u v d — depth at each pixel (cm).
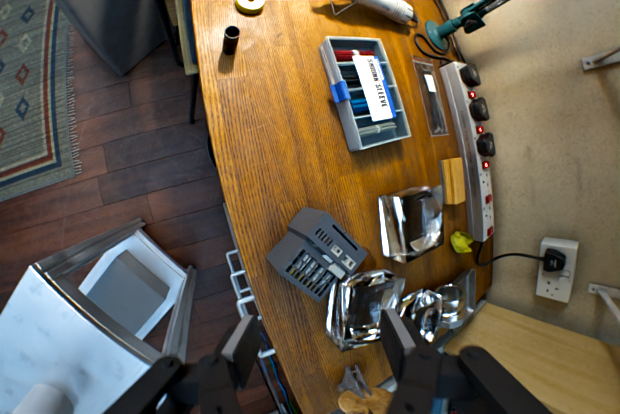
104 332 25.8
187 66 50.0
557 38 26.2
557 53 27.4
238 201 27.3
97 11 41.7
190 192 90.8
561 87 29.0
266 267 28.6
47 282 22.3
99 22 45.4
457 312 34.5
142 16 59.1
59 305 22.6
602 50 19.4
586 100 25.1
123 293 58.9
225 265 96.3
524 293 44.3
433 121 40.8
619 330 20.5
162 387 5.7
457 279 42.1
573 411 15.6
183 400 6.5
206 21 25.0
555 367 24.8
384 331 10.4
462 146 43.1
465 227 45.7
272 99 28.8
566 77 27.4
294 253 23.8
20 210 58.8
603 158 24.4
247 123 27.6
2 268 53.0
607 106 21.7
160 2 27.4
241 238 27.4
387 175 35.9
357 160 33.7
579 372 20.6
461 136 42.7
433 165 40.6
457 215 44.1
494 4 27.6
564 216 33.8
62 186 68.1
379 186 35.3
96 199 74.7
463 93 39.2
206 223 93.4
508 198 46.9
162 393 5.6
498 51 39.0
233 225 27.1
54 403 17.7
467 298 45.4
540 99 34.0
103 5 41.8
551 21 25.8
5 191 55.1
